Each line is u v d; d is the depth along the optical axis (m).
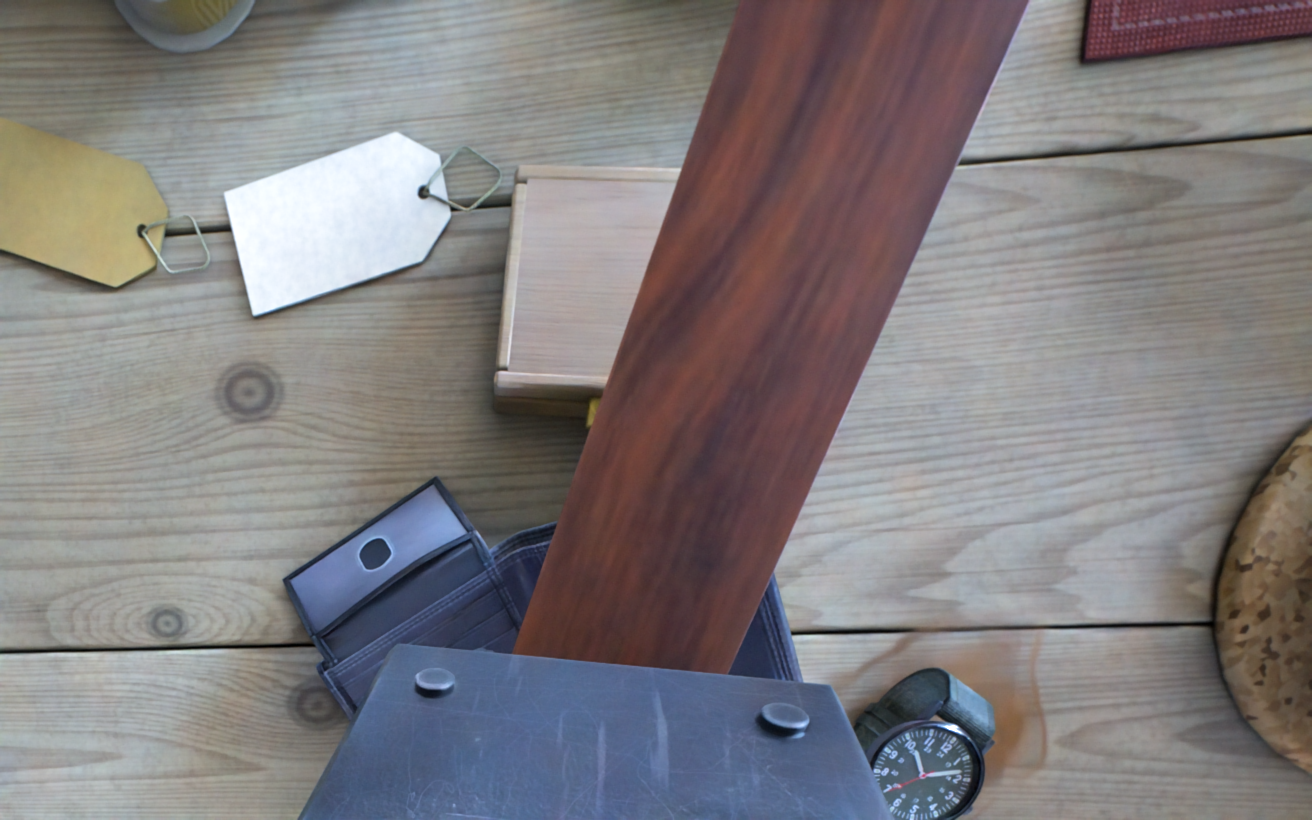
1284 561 0.259
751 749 0.087
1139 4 0.240
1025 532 0.274
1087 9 0.244
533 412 0.281
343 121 0.273
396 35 0.266
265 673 0.316
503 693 0.098
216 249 0.286
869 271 0.108
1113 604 0.275
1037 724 0.286
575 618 0.130
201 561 0.310
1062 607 0.277
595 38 0.260
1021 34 0.247
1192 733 0.280
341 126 0.274
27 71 0.282
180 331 0.293
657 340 0.116
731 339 0.114
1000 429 0.269
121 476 0.307
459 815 0.078
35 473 0.310
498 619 0.276
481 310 0.280
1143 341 0.259
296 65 0.272
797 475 0.117
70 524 0.313
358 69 0.270
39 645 0.325
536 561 0.263
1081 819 0.291
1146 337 0.259
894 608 0.284
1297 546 0.258
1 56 0.282
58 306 0.297
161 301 0.292
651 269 0.114
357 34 0.268
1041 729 0.285
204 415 0.298
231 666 0.317
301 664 0.313
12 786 0.338
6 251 0.294
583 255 0.250
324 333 0.288
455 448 0.290
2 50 0.282
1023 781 0.290
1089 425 0.265
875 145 0.104
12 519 0.315
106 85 0.280
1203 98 0.245
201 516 0.306
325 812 0.079
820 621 0.287
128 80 0.279
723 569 0.122
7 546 0.317
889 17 0.100
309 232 0.280
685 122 0.262
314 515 0.301
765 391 0.115
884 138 0.104
